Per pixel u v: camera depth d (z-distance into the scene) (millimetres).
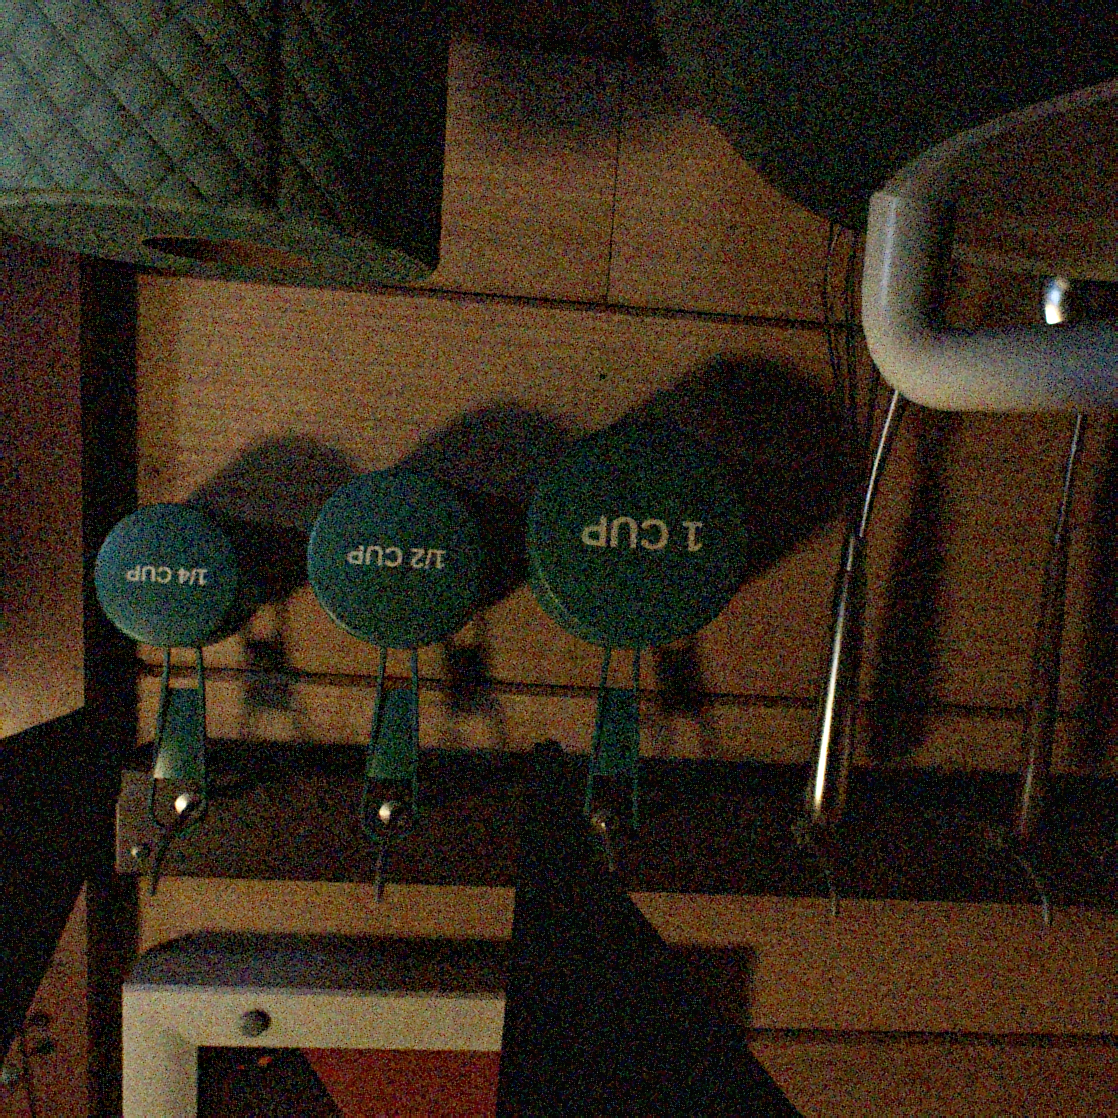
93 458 360
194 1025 387
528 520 352
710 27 158
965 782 425
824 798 373
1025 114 135
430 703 401
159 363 370
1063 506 377
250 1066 401
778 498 397
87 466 359
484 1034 398
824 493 398
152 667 393
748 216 378
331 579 339
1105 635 418
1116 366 140
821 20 133
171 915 408
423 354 377
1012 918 438
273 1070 402
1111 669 421
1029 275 390
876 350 188
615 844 399
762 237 380
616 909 70
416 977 403
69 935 387
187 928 409
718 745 413
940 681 416
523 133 367
